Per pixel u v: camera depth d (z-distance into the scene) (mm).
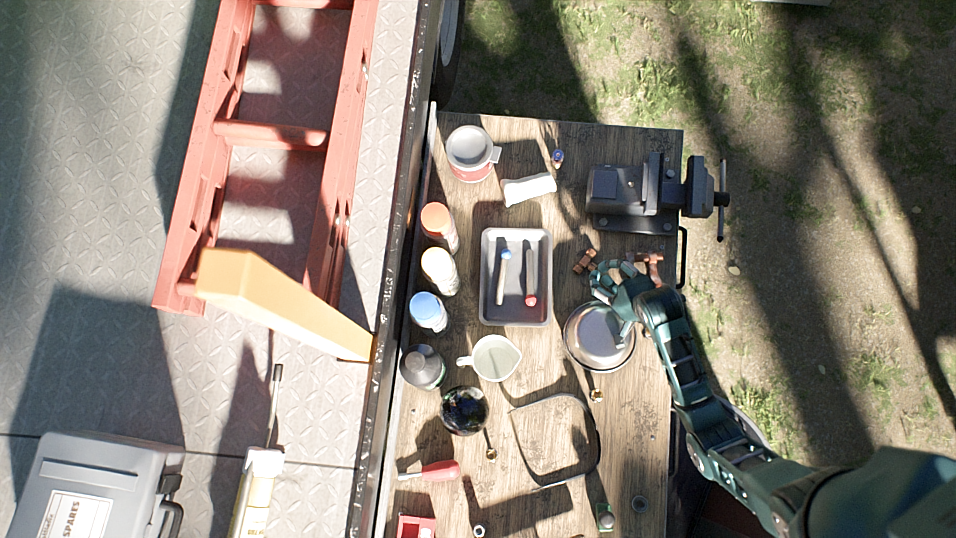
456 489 1424
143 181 1397
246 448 1279
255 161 1398
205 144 1282
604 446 1432
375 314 1324
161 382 1310
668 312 1201
